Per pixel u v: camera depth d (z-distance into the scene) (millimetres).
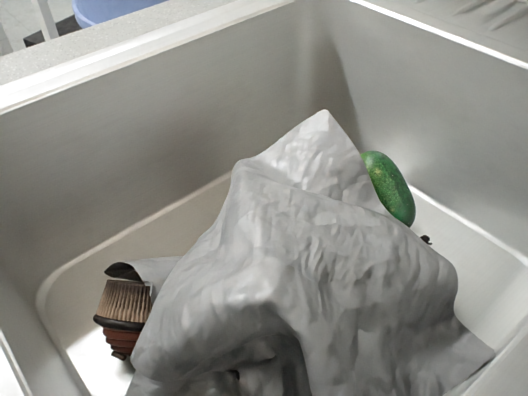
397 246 409
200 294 343
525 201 464
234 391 382
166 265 421
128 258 506
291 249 359
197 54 481
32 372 254
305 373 377
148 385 388
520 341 229
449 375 402
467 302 454
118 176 491
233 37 499
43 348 355
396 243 412
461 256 493
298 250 363
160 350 342
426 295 407
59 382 324
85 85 421
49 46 468
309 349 314
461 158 500
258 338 371
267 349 371
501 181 475
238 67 523
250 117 573
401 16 487
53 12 2771
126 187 505
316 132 480
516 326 434
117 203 507
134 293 397
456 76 465
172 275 384
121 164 486
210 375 380
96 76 424
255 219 382
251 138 592
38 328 404
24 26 2649
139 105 466
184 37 467
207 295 338
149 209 541
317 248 373
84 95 425
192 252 404
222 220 424
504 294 459
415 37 482
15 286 428
